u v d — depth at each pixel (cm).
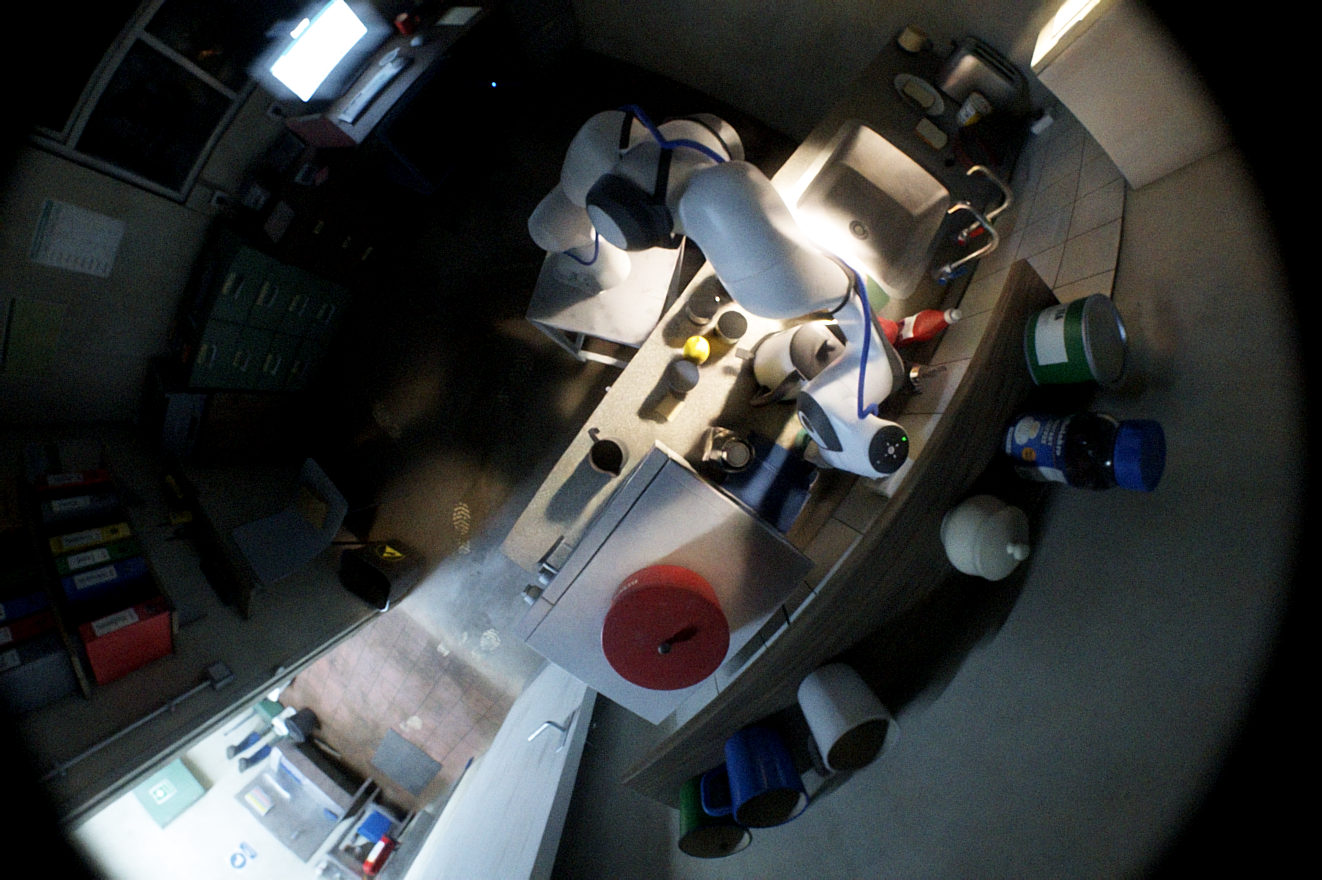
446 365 180.5
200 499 119.2
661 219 32.7
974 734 20.6
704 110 157.9
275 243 109.0
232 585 96.4
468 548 185.8
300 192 106.4
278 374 158.4
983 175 66.2
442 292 178.4
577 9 127.8
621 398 83.0
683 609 48.1
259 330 131.9
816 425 46.4
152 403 103.4
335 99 102.5
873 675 32.2
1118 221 23.7
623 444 77.7
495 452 180.6
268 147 101.0
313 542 145.3
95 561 45.0
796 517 77.9
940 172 69.6
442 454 183.8
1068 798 9.0
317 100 103.6
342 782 214.7
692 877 31.2
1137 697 8.9
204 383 114.5
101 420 82.4
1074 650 16.6
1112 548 17.5
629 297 94.0
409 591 192.3
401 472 187.2
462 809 91.8
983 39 47.0
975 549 24.4
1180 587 9.4
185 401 110.3
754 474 80.6
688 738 34.7
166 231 79.5
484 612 187.7
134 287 77.1
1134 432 13.7
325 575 153.8
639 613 48.8
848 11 69.9
